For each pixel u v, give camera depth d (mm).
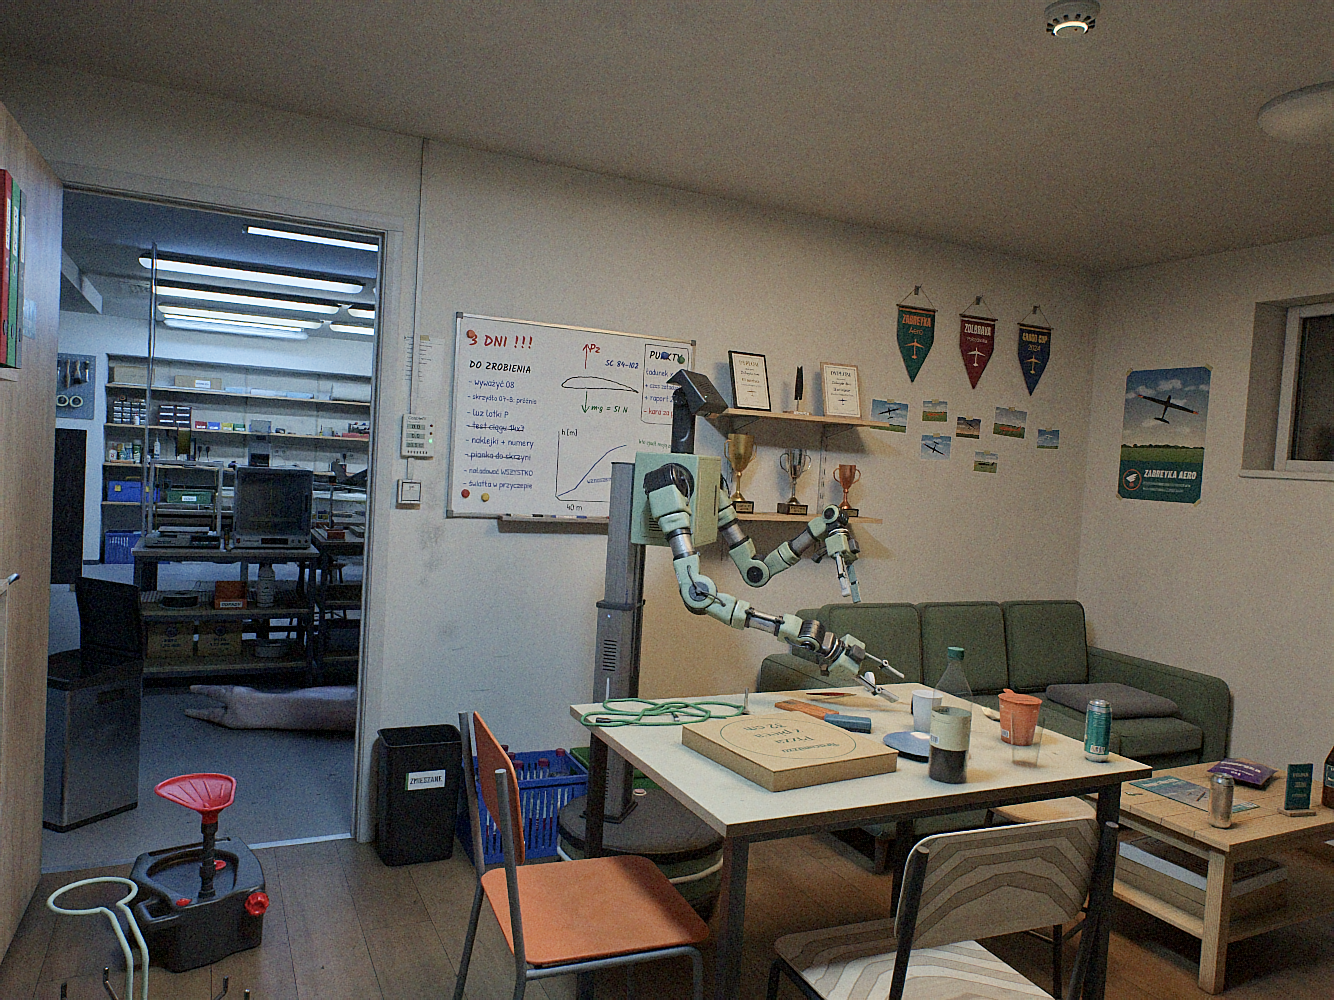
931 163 3139
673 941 1836
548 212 3406
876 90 2560
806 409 3940
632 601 2899
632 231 3551
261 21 2361
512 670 3458
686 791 1817
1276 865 2851
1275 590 3832
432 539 3301
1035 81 2440
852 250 3989
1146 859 2886
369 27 2358
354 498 8266
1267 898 2801
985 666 4053
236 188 2964
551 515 3435
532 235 3386
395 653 3271
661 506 2607
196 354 9444
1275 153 2854
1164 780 3060
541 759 3260
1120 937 2902
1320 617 3675
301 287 6621
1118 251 4179
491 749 1855
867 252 4023
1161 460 4308
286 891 2874
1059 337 4541
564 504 3491
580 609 3559
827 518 2964
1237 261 4022
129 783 3390
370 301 7099
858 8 2109
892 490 4163
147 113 2847
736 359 3656
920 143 2954
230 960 2483
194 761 3944
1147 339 4395
